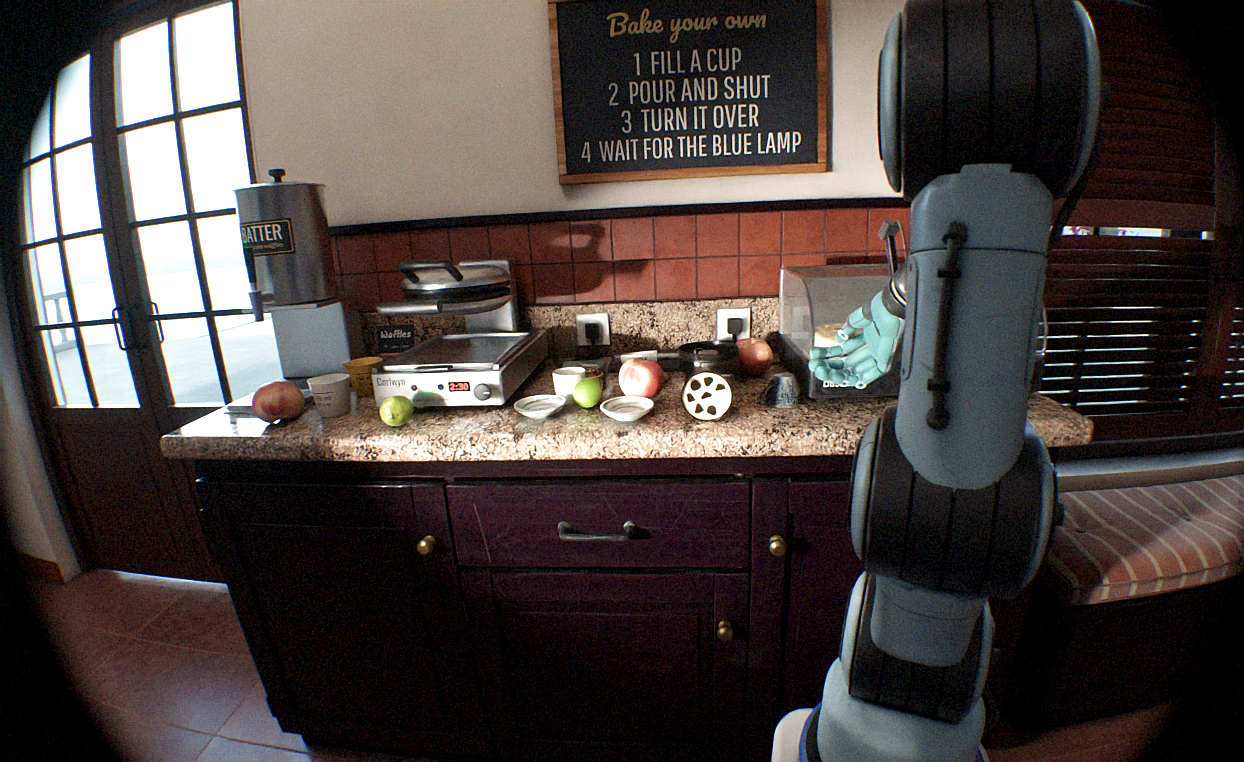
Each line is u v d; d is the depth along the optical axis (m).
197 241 1.624
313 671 1.154
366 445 0.958
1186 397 1.384
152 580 1.980
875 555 0.336
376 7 1.287
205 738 1.287
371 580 1.071
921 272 0.299
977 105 0.245
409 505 1.014
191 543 1.922
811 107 1.277
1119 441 1.566
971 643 0.443
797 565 1.003
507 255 1.422
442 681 1.136
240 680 1.508
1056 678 1.144
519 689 1.126
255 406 1.012
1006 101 0.239
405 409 0.988
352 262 1.453
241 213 1.118
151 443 1.818
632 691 1.100
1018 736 1.219
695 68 1.272
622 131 1.320
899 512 0.321
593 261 1.411
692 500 0.972
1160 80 1.171
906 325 0.320
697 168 1.325
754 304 1.399
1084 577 1.107
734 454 0.918
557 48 1.271
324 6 1.291
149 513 1.909
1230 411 1.364
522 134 1.351
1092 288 1.326
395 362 1.124
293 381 1.304
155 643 1.632
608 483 0.978
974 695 0.441
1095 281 1.310
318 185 1.183
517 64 1.307
